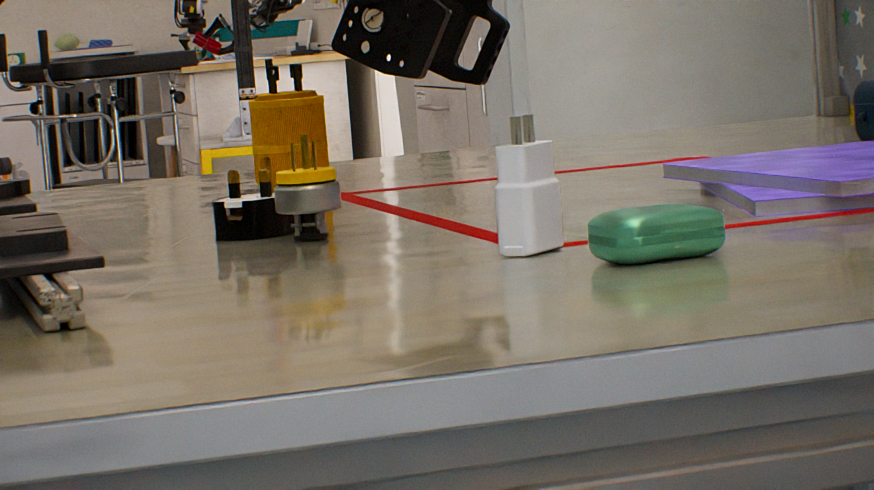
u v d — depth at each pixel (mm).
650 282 998
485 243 1210
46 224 1132
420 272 1103
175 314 1016
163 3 9327
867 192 1226
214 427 776
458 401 800
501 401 804
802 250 1069
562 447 823
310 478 797
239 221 1376
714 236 1068
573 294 979
